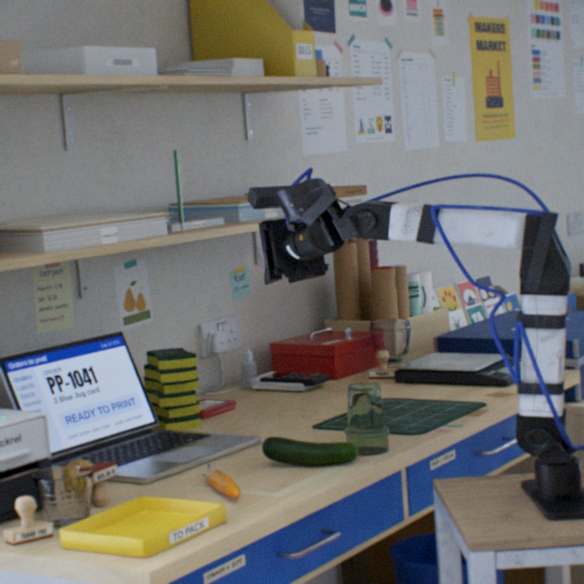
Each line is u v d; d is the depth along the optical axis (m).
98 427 2.506
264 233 2.130
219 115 3.125
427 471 2.532
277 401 2.899
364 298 3.461
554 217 1.926
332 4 3.531
